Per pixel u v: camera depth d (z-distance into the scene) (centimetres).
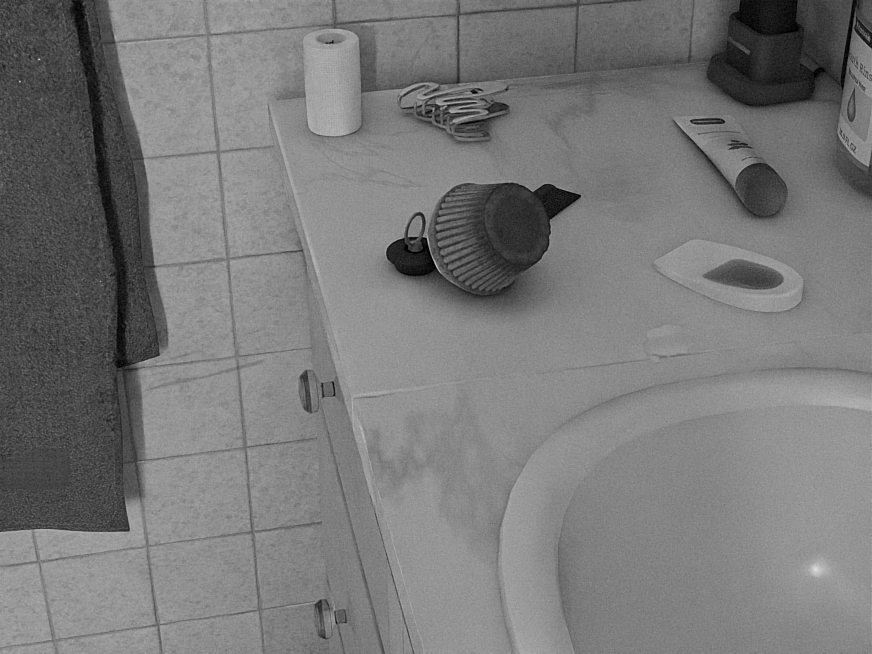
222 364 145.7
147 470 150.5
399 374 91.2
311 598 163.8
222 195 136.6
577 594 83.8
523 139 119.5
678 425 87.2
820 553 92.0
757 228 106.7
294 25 129.4
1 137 119.9
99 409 134.1
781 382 88.8
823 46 130.3
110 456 137.0
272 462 153.2
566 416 87.4
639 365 91.9
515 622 71.9
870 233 105.9
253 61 130.3
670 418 86.9
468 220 94.6
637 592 89.5
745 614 91.3
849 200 110.2
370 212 109.1
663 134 120.2
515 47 134.7
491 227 94.0
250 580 160.7
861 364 91.8
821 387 88.5
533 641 70.6
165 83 129.7
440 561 76.6
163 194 135.1
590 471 83.3
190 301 141.4
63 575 155.1
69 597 156.8
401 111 124.3
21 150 120.4
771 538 91.8
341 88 118.0
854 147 110.5
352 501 117.1
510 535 77.3
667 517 89.4
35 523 141.9
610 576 87.6
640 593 89.6
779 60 123.9
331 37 119.1
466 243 94.8
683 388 88.2
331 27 130.2
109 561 155.4
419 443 85.2
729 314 96.8
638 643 88.7
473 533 78.5
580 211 109.0
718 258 101.9
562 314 97.0
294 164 116.0
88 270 126.8
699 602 91.2
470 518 79.5
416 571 76.0
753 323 95.9
